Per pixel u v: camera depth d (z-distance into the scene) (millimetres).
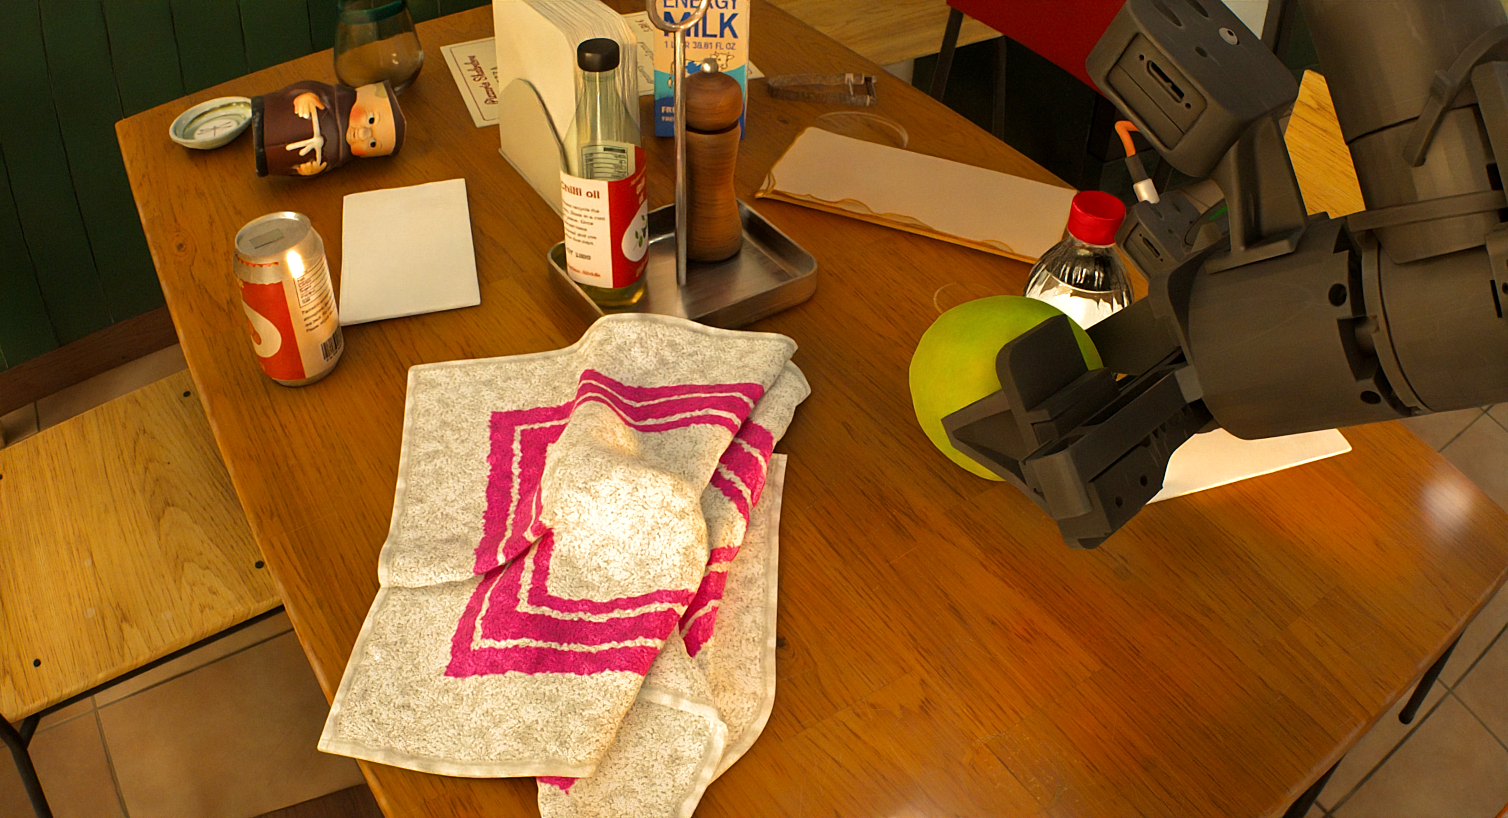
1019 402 316
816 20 2045
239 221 995
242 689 1509
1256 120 288
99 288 1903
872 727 632
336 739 608
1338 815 1384
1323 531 743
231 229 986
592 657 633
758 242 964
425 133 1110
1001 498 763
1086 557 726
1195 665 662
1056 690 650
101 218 1831
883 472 778
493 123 1122
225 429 793
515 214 1000
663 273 931
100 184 1794
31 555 1073
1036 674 659
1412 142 241
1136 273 959
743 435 779
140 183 1053
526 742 599
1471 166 234
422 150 1085
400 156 1077
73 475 1163
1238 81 293
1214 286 315
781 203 1020
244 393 822
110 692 1481
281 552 711
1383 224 259
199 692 1498
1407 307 259
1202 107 289
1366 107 254
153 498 1144
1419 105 239
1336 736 620
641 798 588
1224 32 302
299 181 1045
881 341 881
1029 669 661
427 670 645
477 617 658
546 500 690
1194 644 674
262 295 766
